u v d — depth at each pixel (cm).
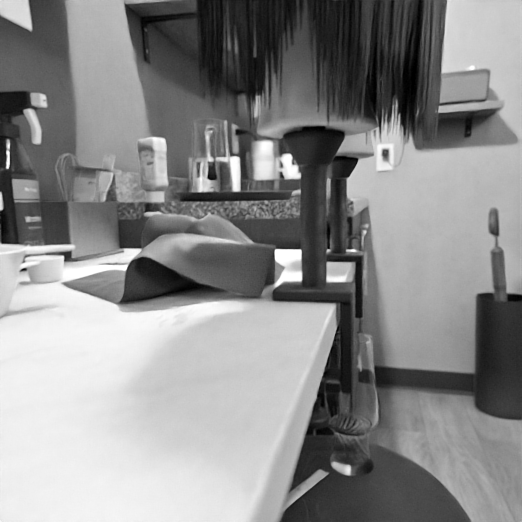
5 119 72.0
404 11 38.2
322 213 47.3
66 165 97.3
